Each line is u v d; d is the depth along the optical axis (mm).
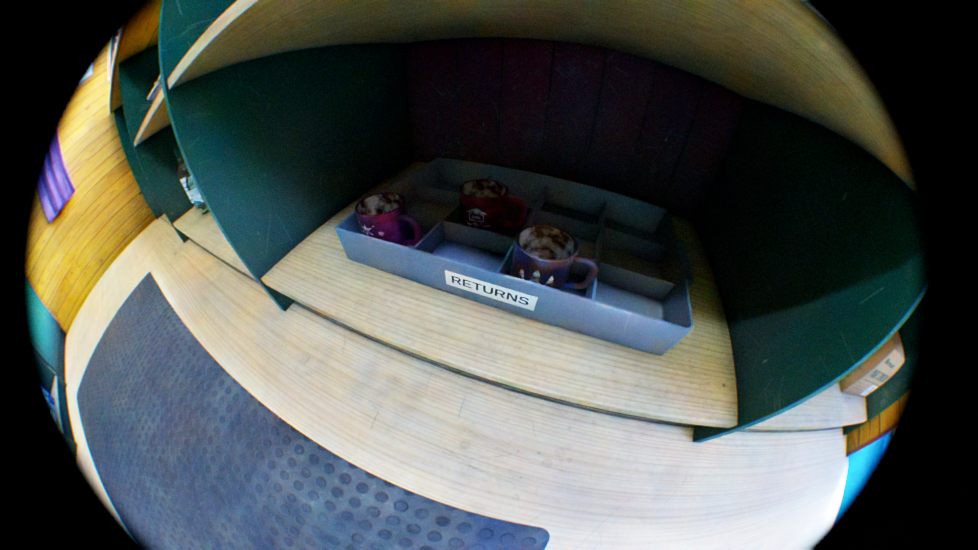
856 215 78
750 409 206
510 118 569
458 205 471
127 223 667
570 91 468
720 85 295
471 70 497
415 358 424
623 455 299
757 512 132
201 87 157
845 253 102
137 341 343
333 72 356
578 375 298
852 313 83
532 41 400
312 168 434
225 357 383
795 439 211
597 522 224
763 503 141
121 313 389
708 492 214
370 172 599
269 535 160
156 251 642
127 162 519
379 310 363
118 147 397
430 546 204
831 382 89
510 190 581
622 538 194
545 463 302
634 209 489
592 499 253
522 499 263
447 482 282
